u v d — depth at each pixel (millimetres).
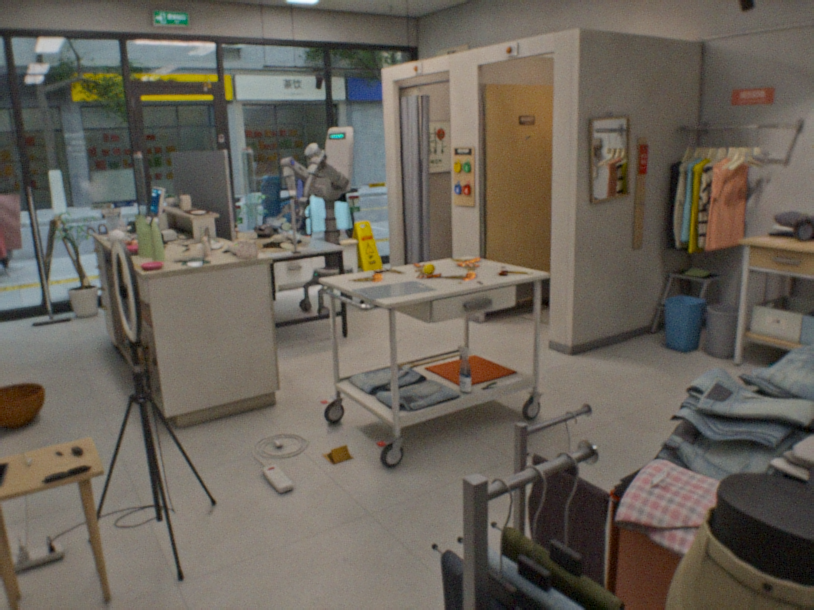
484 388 3354
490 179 5133
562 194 4377
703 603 1040
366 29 7391
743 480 1054
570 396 3826
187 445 3344
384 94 6093
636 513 1773
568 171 4297
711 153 4488
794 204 4361
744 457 1792
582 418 3519
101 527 2619
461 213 5370
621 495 1882
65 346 5122
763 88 4408
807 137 4215
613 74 4266
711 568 1027
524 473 874
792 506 972
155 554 2436
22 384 3776
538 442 3260
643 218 4691
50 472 2027
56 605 2155
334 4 6838
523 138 5227
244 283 3586
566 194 4346
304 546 2469
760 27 4354
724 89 4654
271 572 2319
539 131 5300
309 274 6921
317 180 5644
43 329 5642
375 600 2160
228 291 3544
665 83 4574
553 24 5942
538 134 5300
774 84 4342
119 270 2380
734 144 4660
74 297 5920
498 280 3223
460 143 5233
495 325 5333
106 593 2163
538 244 5529
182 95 6452
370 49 7513
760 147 4499
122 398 4005
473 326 5325
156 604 2160
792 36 4185
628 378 4073
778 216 4096
